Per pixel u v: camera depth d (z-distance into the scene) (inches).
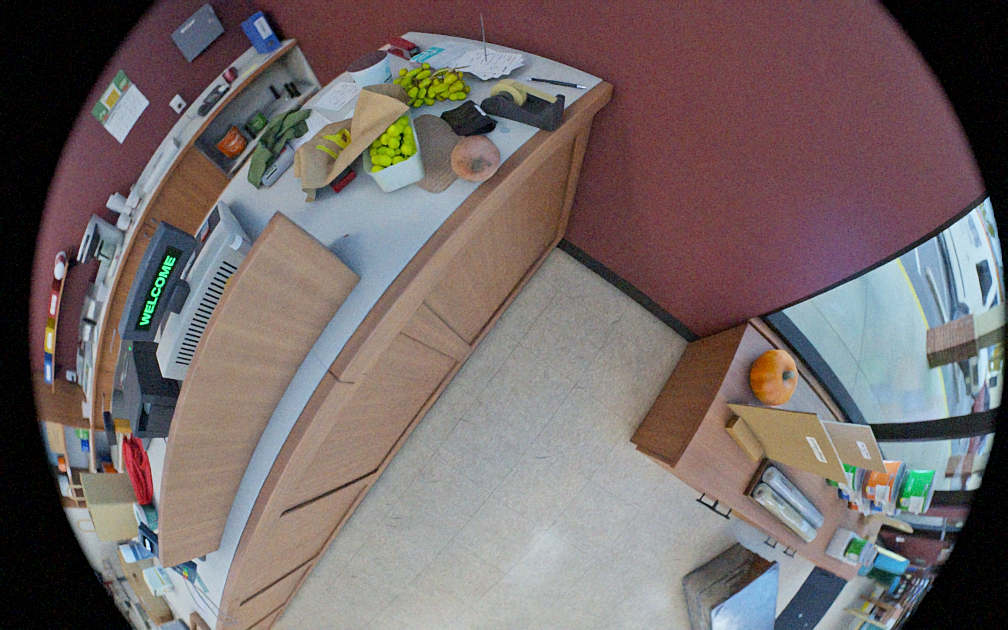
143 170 22.48
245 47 27.48
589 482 46.86
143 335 9.64
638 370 50.80
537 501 46.34
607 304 53.43
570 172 31.68
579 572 42.87
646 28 13.45
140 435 9.75
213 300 14.93
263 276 9.91
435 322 26.52
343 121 18.83
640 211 33.56
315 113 20.77
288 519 19.86
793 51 7.23
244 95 38.15
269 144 18.45
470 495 46.73
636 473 46.89
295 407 14.96
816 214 15.91
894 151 5.43
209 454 10.08
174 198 30.27
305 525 25.62
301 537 26.14
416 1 18.98
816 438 16.95
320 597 40.03
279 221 9.24
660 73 16.61
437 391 42.61
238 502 13.30
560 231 46.10
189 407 8.09
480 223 18.91
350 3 20.44
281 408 14.93
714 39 10.93
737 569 34.30
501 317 53.25
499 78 20.49
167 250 9.68
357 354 15.66
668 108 19.23
